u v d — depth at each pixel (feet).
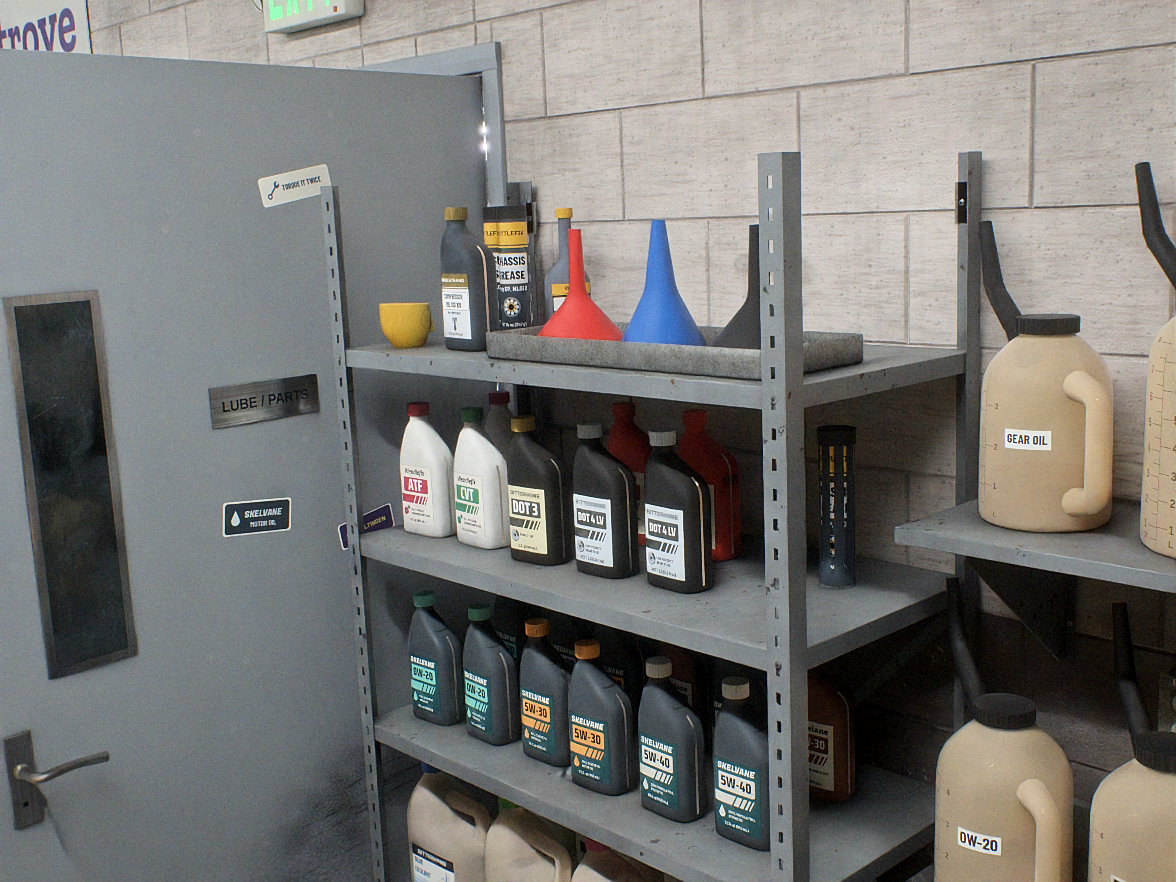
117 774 7.071
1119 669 5.594
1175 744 5.113
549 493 6.806
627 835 6.328
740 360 5.467
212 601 7.412
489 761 7.248
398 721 7.877
